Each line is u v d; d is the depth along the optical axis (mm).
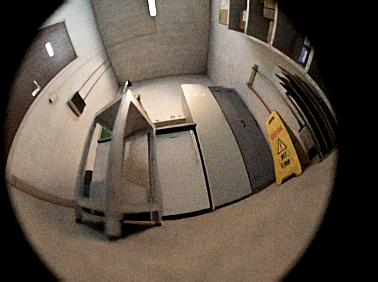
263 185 869
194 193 859
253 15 299
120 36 1656
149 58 2410
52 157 711
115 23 1288
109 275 64
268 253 51
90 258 91
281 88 654
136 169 993
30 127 362
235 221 303
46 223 109
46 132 627
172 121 1814
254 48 809
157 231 420
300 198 107
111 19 1146
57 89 734
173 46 2176
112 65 2312
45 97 543
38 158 478
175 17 1441
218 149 1123
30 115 343
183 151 1063
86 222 392
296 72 328
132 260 135
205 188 869
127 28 1518
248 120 1328
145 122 828
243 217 305
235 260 85
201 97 1572
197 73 2958
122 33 1600
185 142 1110
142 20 1420
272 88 812
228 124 1278
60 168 827
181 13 1338
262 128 1207
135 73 2734
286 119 698
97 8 681
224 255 115
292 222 66
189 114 1524
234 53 1320
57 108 797
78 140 1271
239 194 855
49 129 678
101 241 204
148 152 1110
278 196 284
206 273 79
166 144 1118
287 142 474
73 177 1048
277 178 543
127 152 1093
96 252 126
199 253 156
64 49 594
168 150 1083
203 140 1195
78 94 1160
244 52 1061
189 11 1275
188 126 1187
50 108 666
